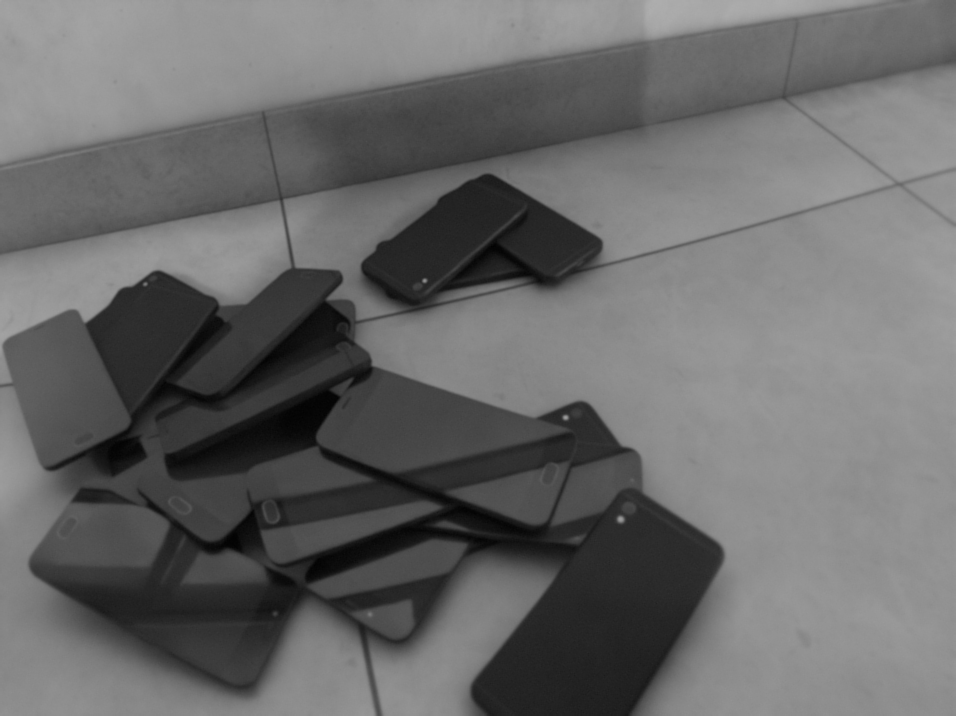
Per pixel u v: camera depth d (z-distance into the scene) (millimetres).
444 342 533
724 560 351
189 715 324
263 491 405
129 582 365
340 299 577
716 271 546
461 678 325
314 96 676
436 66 678
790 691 290
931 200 567
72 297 634
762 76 732
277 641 356
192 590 366
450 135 711
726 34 695
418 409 433
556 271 555
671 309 522
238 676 330
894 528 343
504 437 407
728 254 560
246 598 365
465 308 560
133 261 668
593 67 693
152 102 653
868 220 561
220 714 324
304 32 640
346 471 411
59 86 630
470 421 420
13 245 702
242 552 399
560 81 696
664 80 714
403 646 345
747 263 547
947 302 468
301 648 351
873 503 357
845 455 387
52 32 602
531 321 537
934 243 522
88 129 657
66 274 664
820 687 289
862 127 681
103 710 329
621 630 313
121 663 351
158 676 344
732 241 572
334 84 672
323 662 343
